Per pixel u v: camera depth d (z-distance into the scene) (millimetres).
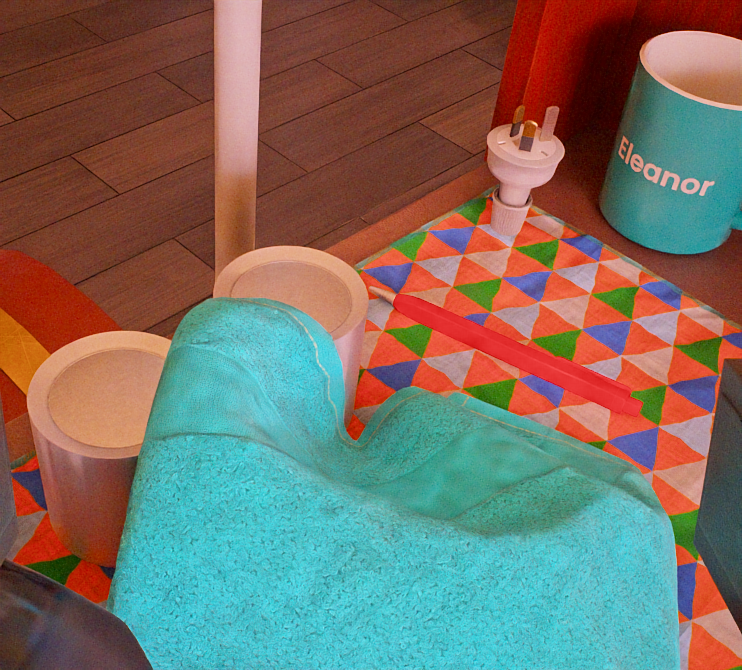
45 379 349
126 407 342
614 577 335
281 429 347
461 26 2359
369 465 391
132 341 366
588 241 547
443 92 2129
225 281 395
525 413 450
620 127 536
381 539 302
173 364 333
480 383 460
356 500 312
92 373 352
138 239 1675
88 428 335
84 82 2010
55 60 2059
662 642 337
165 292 1588
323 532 298
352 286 401
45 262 1610
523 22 529
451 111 2077
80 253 1634
